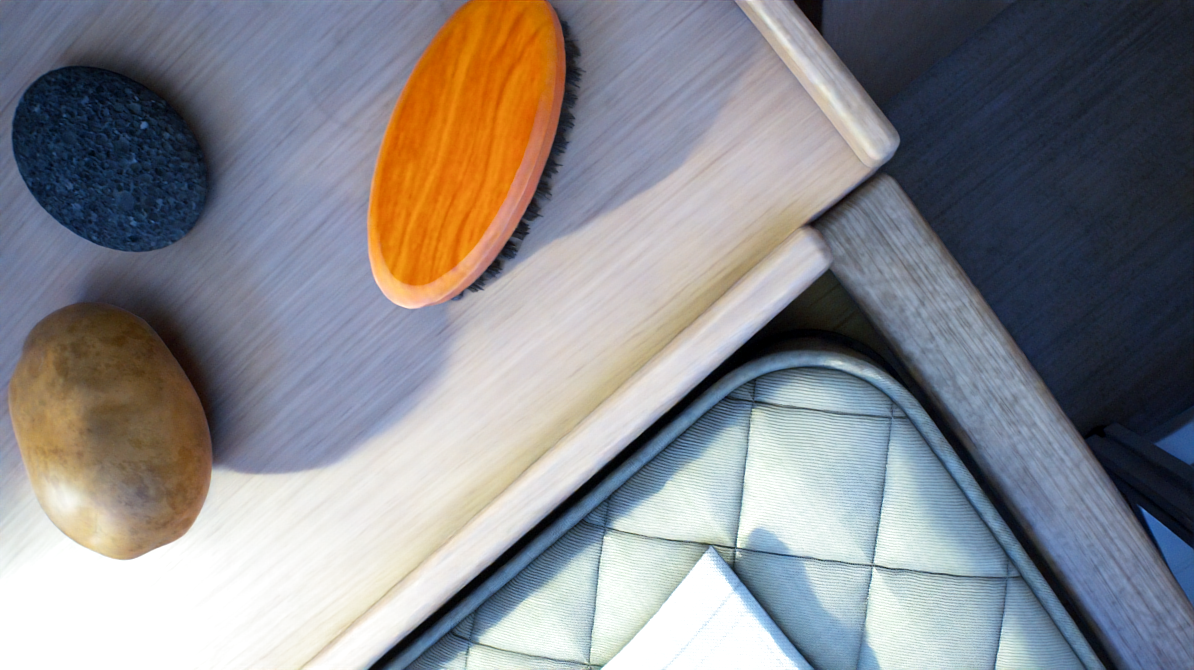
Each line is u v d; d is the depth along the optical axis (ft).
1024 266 3.266
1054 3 3.159
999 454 1.263
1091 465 1.241
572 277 1.193
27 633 1.425
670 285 1.169
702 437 1.170
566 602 1.206
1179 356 3.177
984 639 1.104
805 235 1.025
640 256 1.173
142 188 1.186
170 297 1.311
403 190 1.102
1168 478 2.548
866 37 1.641
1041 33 3.179
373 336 1.253
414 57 1.209
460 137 1.083
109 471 1.116
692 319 1.167
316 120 1.243
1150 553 1.233
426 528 1.262
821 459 1.122
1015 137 3.232
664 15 1.141
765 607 1.148
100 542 1.141
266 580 1.320
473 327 1.224
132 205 1.191
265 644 1.330
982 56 3.230
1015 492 1.263
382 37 1.215
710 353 1.055
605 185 1.174
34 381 1.155
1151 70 3.110
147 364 1.175
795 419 1.133
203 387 1.313
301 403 1.283
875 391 1.132
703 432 1.171
